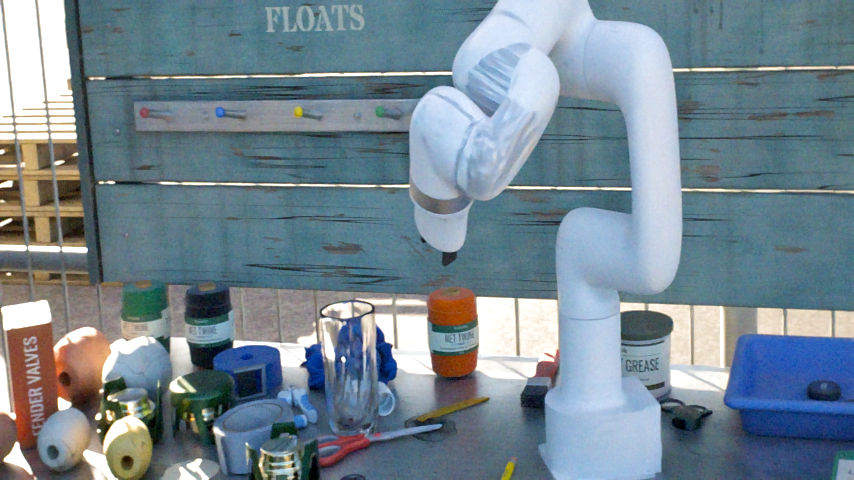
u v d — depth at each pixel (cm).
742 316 220.7
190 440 197.3
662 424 192.0
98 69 237.0
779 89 202.4
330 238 229.7
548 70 154.7
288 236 232.0
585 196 214.6
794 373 203.9
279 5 224.3
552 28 160.1
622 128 210.8
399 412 202.1
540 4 159.2
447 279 224.6
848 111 200.0
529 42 157.1
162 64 233.0
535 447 187.4
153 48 233.0
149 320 225.4
